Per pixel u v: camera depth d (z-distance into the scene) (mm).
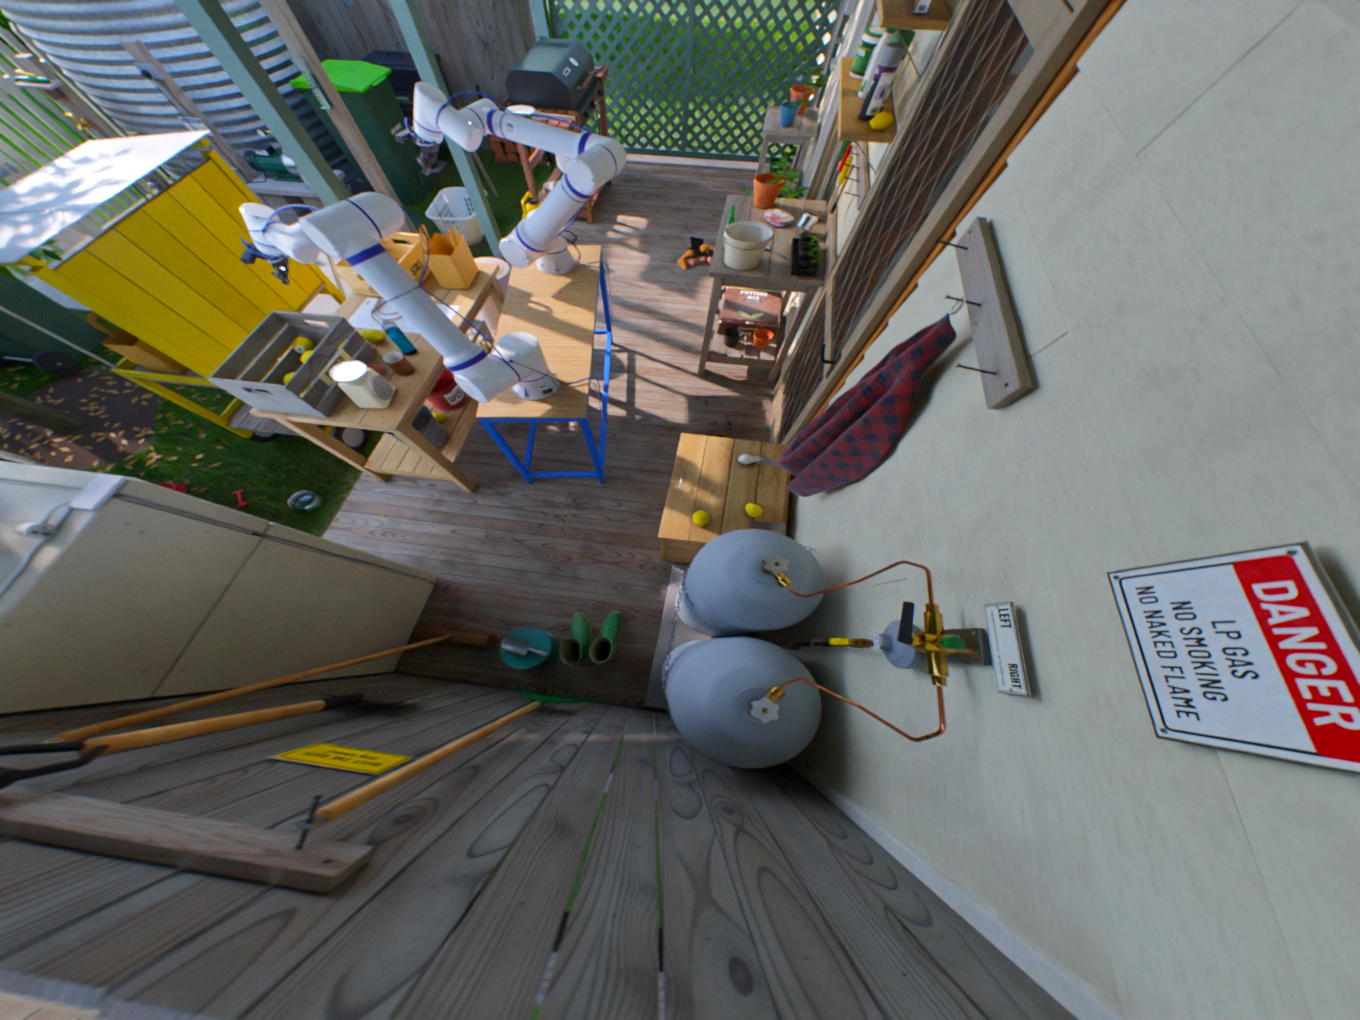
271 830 515
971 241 859
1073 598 521
